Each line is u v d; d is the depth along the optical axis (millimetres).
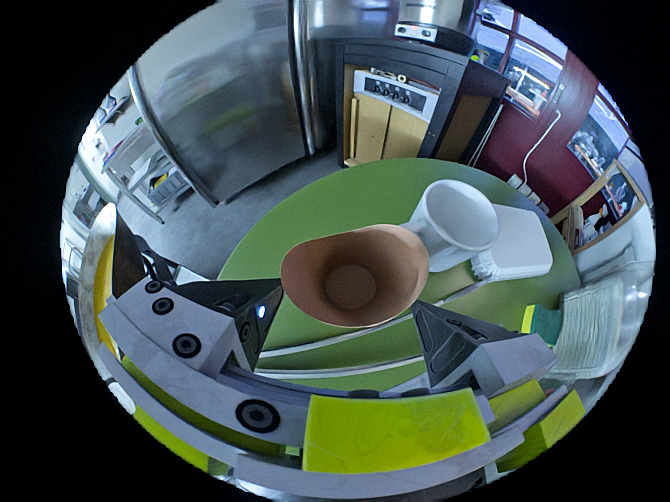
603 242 230
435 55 294
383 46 366
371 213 251
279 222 238
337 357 170
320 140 1088
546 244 212
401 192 270
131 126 358
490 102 624
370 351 175
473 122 723
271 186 1171
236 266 207
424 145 628
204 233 989
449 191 182
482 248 135
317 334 180
